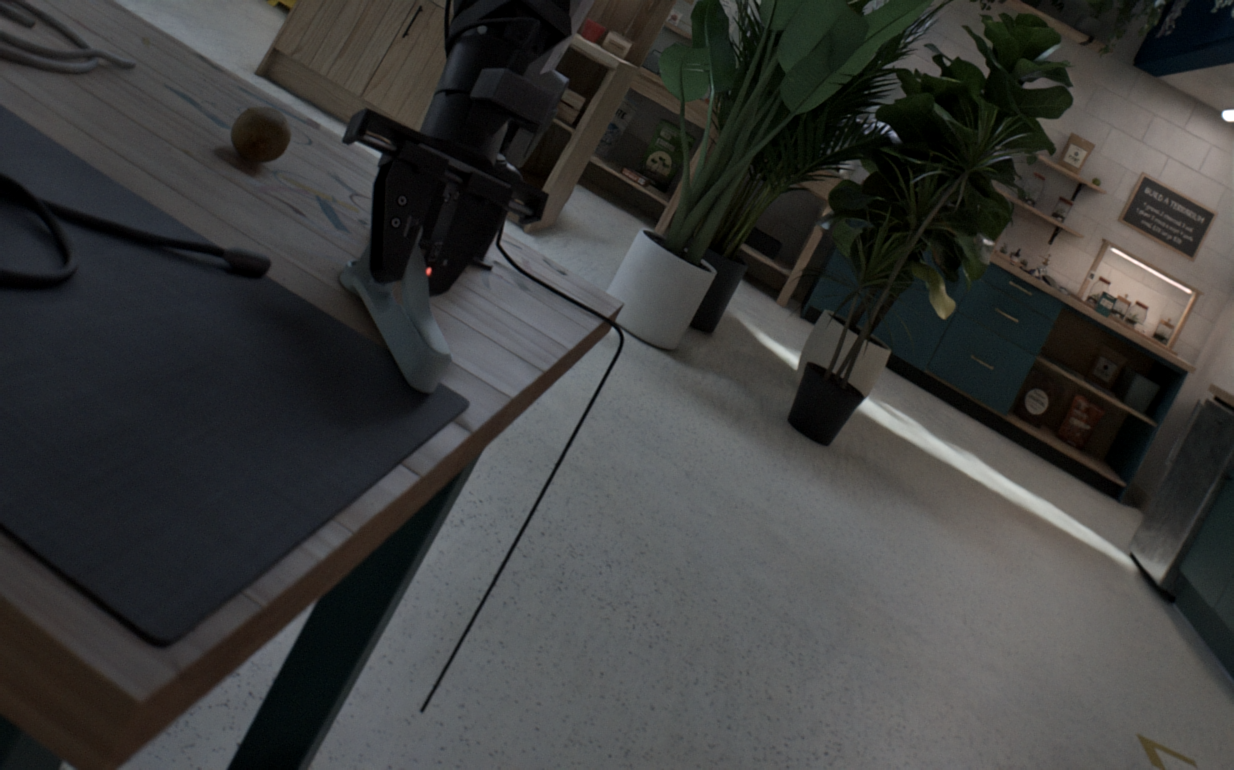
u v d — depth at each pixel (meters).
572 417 3.257
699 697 2.136
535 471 2.763
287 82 5.484
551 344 0.939
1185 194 7.577
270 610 0.429
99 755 0.329
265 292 0.716
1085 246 7.598
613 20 5.855
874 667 2.687
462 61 0.828
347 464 0.561
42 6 1.103
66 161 0.742
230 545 0.442
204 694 0.396
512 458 2.764
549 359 0.899
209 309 0.647
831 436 4.461
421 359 0.697
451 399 0.711
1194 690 3.747
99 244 0.647
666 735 1.946
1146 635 4.182
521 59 0.791
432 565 2.098
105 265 0.625
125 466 0.452
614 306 1.181
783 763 2.044
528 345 0.904
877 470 4.541
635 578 2.495
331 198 1.007
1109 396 6.978
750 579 2.824
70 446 0.442
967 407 7.036
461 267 0.789
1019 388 6.943
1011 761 2.516
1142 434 7.013
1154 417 6.973
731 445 3.815
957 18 7.849
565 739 1.782
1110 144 7.659
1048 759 2.620
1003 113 5.125
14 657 0.335
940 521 4.302
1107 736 2.948
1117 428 7.424
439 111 0.811
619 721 1.915
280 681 1.093
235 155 0.978
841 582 3.134
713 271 4.688
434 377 0.697
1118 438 7.355
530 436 2.957
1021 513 5.171
